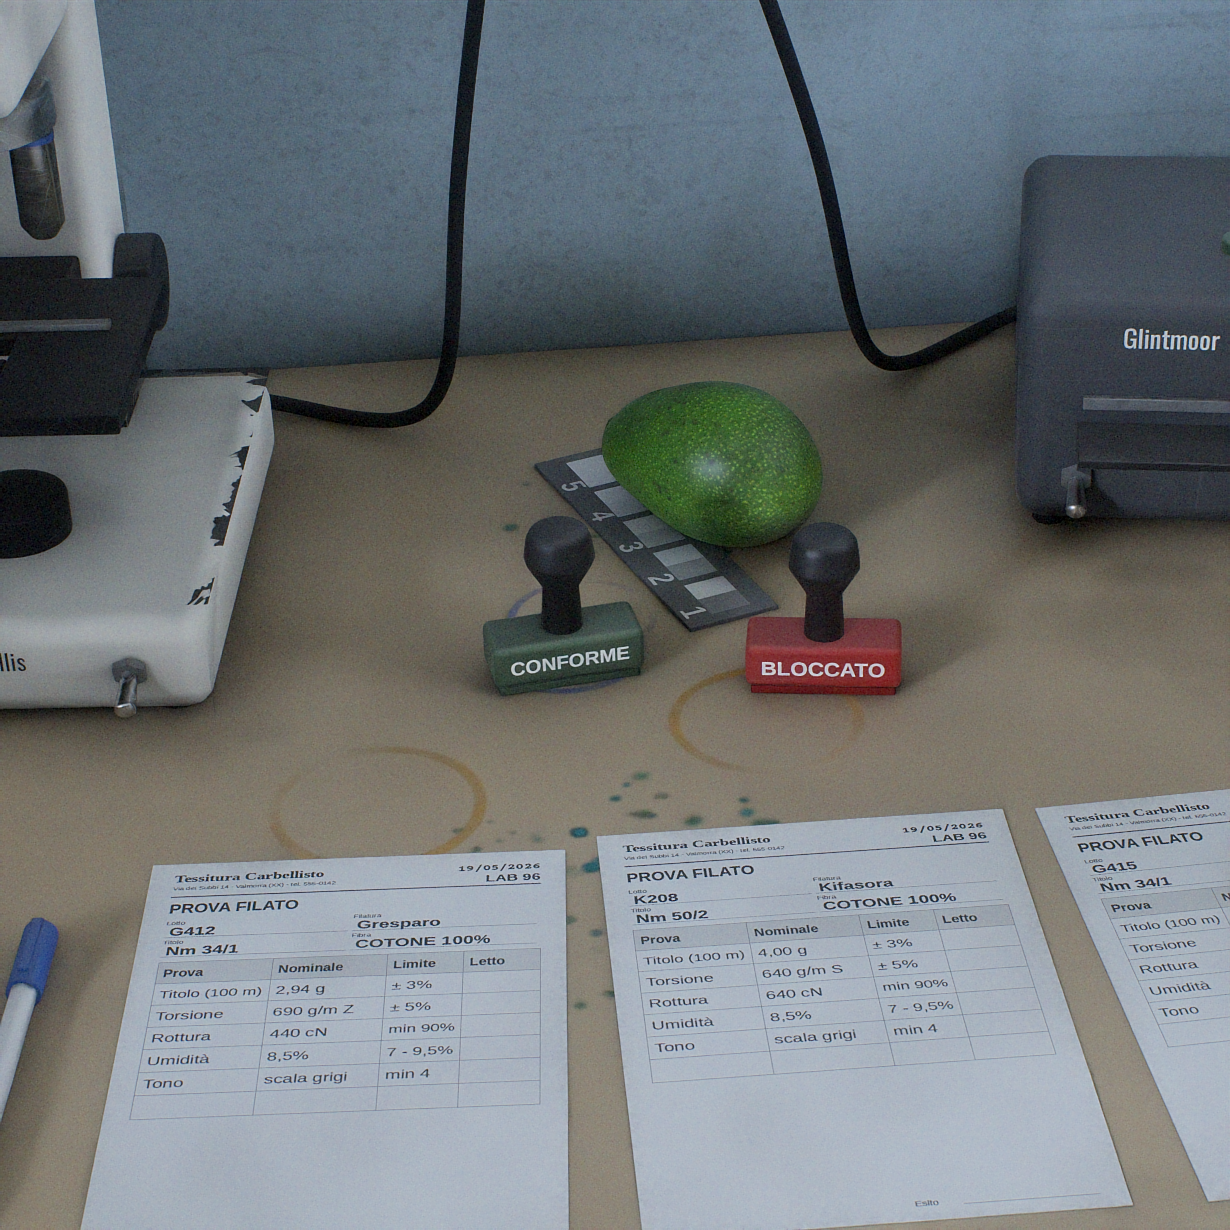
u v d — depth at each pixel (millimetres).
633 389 1355
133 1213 883
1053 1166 888
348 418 1326
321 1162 900
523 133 1344
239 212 1351
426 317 1387
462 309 1387
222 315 1377
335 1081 933
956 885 1013
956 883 1014
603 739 1101
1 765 1099
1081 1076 924
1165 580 1189
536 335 1397
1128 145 1374
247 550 1216
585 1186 888
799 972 974
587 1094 925
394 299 1381
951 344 1373
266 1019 962
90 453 1219
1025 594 1183
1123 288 1174
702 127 1350
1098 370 1183
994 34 1340
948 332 1396
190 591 1118
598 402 1344
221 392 1264
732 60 1335
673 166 1359
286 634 1174
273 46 1312
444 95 1331
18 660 1105
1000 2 1332
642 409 1218
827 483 1270
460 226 1215
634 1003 963
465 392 1358
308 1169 898
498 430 1323
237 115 1327
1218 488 1204
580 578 1113
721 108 1346
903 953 981
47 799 1078
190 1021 962
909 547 1219
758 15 1325
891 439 1303
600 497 1261
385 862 1036
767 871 1024
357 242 1364
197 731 1115
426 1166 897
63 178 1180
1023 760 1079
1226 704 1108
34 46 1078
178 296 1370
